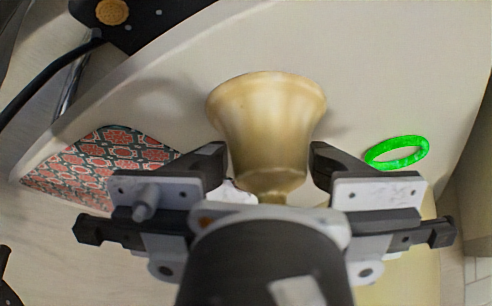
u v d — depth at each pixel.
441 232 0.095
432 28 0.113
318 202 0.457
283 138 0.157
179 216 0.110
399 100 0.181
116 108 0.183
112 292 0.531
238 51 0.140
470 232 0.432
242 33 0.129
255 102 0.159
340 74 0.158
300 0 0.109
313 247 0.071
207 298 0.058
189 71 0.154
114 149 0.239
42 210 0.443
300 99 0.162
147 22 0.436
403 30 0.119
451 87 0.160
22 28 0.434
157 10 0.413
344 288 0.064
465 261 0.478
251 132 0.160
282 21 0.121
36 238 0.412
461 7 0.093
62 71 0.543
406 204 0.106
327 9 0.113
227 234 0.077
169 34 0.147
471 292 0.433
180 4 0.408
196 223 0.094
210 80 0.162
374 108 0.192
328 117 0.205
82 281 0.475
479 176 0.350
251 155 0.158
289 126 0.160
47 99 0.500
